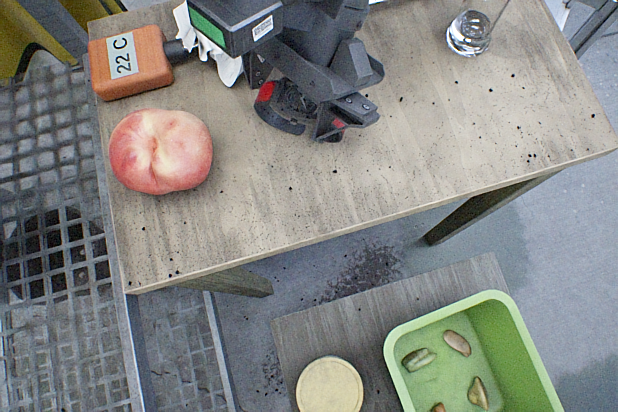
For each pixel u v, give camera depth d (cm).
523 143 42.9
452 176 41.9
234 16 22.4
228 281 62.1
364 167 42.2
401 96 44.5
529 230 114.1
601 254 112.1
